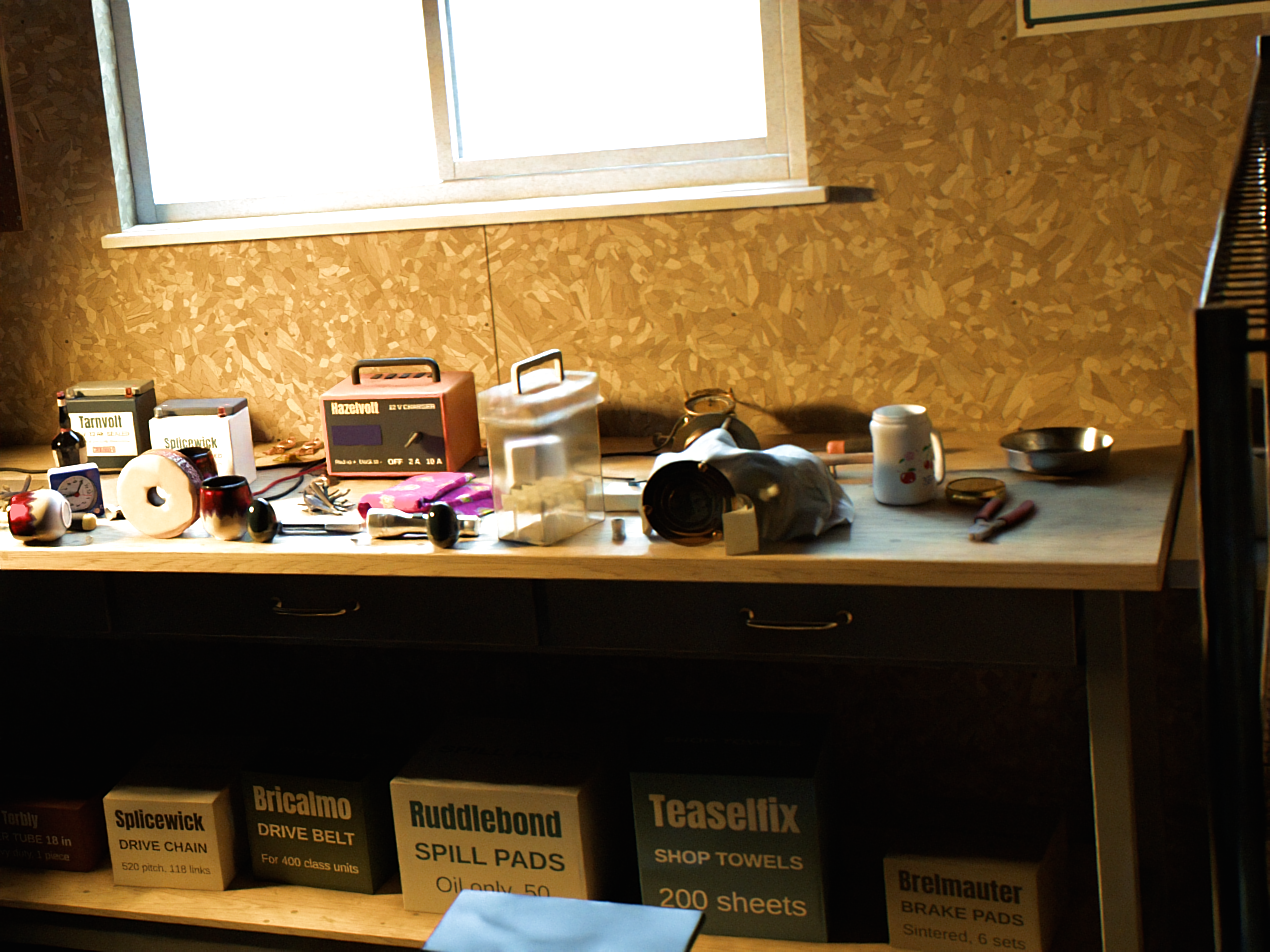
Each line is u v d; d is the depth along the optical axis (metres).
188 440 3.898
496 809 3.625
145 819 3.933
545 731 3.823
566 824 3.577
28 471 4.218
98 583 3.744
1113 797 3.105
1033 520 3.178
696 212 3.755
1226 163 3.399
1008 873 3.314
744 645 3.275
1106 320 3.523
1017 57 3.486
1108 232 3.491
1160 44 3.398
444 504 3.403
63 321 4.348
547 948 2.214
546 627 3.420
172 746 4.150
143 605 3.715
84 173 4.247
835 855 3.604
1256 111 1.910
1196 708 3.608
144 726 4.497
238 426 3.888
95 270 4.288
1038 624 3.088
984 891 3.338
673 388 3.845
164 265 4.220
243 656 4.354
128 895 3.944
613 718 4.044
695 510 3.246
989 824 3.465
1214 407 1.212
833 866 3.574
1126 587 2.974
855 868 3.692
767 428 3.792
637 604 3.332
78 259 4.299
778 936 3.493
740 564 3.190
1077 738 3.699
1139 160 3.448
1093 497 3.241
